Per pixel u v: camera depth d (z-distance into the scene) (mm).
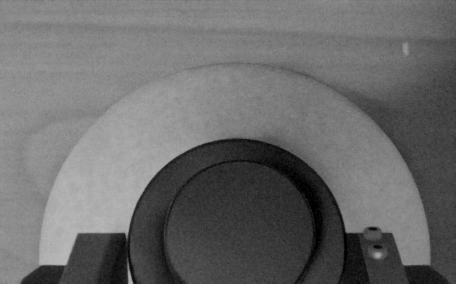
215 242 135
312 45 316
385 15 317
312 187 157
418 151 313
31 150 312
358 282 141
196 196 136
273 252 135
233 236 135
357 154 185
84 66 314
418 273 153
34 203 311
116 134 186
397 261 147
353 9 317
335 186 178
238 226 135
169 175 157
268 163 157
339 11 317
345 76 315
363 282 141
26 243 310
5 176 311
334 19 316
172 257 135
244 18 316
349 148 184
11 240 310
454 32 317
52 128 313
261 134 179
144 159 180
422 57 316
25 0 316
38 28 315
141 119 186
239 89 187
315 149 180
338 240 156
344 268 156
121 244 154
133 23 316
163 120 184
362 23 316
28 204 311
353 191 180
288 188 136
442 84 315
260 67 192
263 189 136
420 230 188
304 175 157
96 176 184
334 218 156
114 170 182
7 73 314
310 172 157
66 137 313
